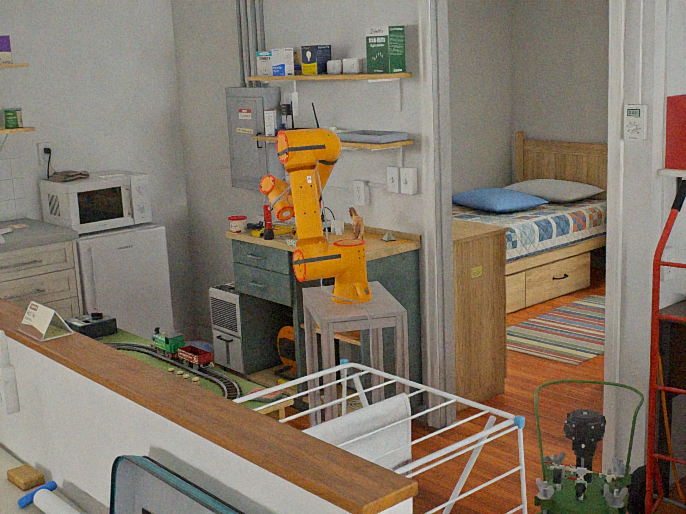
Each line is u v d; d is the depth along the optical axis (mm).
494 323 4554
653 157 3238
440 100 3979
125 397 1789
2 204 4890
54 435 2117
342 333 4197
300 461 1430
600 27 6747
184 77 5414
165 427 1692
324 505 1355
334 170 4540
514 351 5296
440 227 4103
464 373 4456
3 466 2266
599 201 6706
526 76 7323
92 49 5110
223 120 5187
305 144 3312
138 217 4941
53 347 2058
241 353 4908
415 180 4116
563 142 7101
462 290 4366
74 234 4525
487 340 4536
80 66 5078
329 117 4499
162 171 5499
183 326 5739
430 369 4252
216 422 1597
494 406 4509
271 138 4513
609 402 3535
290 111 4653
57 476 2149
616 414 3522
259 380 4702
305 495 1388
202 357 2969
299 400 4552
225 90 4948
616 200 3350
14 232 4575
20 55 4853
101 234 4778
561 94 7105
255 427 1568
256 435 1535
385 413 2107
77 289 4617
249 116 4813
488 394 4599
